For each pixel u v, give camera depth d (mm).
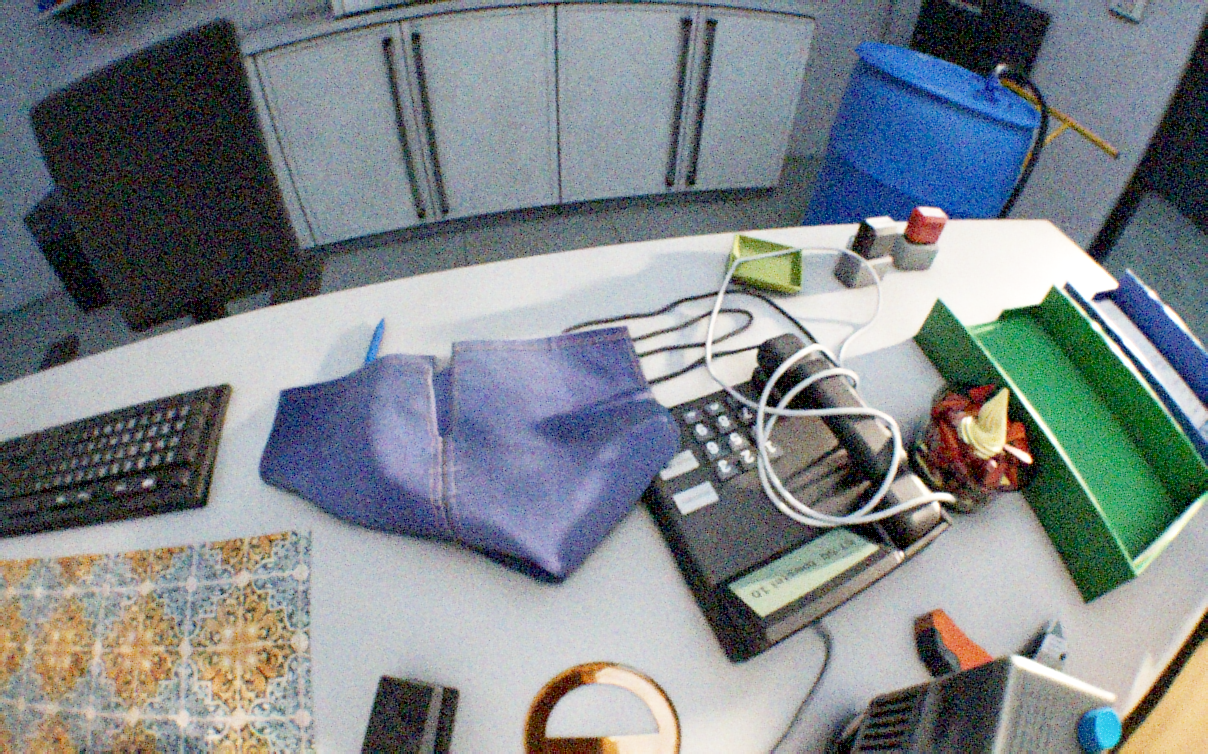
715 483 355
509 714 267
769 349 406
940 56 1548
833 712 272
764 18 1519
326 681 264
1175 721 200
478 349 444
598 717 270
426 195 1712
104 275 607
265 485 356
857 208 1117
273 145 1356
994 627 303
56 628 228
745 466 361
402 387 399
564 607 318
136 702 216
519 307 513
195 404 379
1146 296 557
